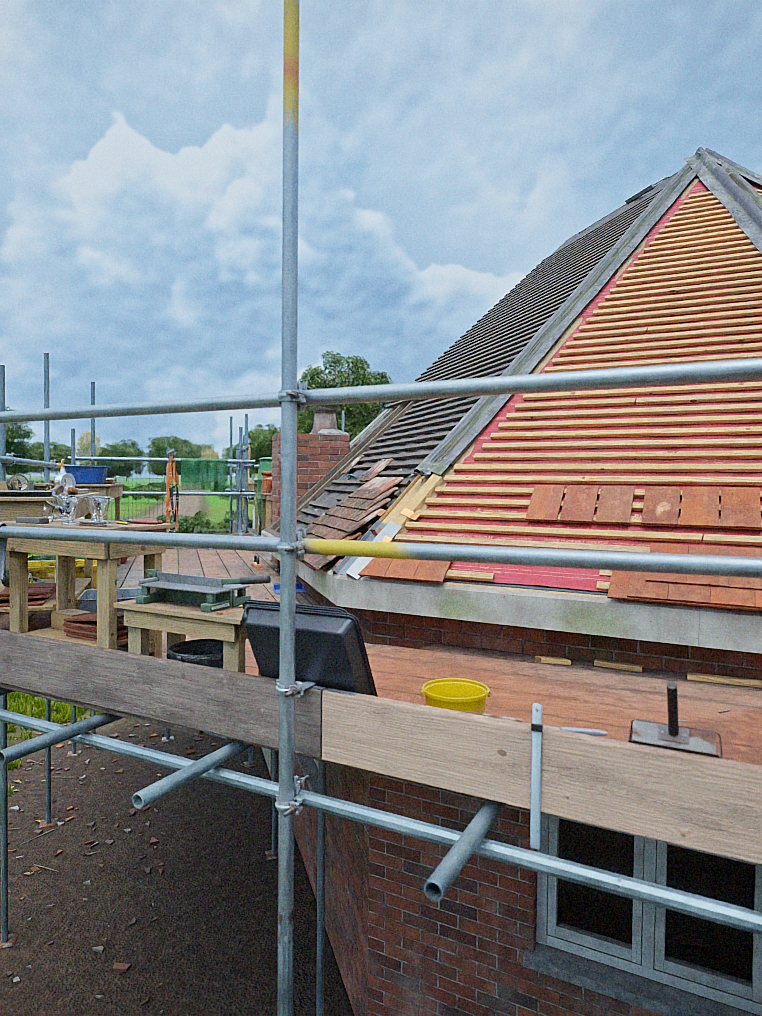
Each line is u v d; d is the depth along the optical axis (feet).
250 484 34.881
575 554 5.586
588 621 10.182
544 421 13.621
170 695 8.032
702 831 5.368
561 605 10.366
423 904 12.418
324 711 7.017
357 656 6.953
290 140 6.595
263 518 31.005
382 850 12.782
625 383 5.381
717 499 10.727
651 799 5.541
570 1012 11.190
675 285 15.861
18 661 9.360
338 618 6.890
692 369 5.135
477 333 24.103
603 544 10.849
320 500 20.419
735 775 5.251
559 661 10.705
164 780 6.808
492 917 11.781
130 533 8.019
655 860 10.699
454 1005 12.158
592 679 9.880
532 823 5.988
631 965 10.902
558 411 13.714
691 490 11.035
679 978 10.571
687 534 10.468
